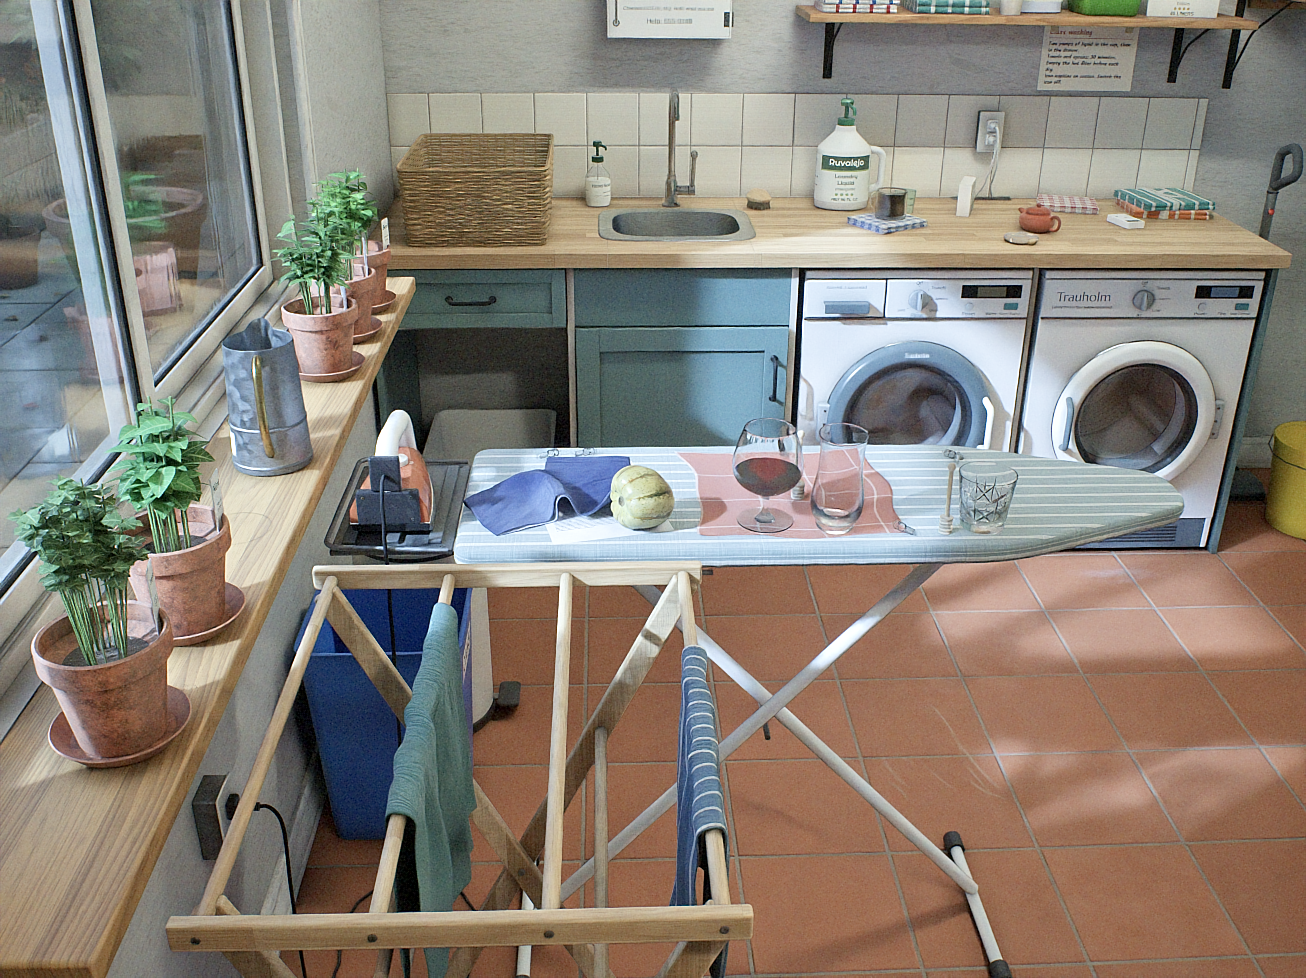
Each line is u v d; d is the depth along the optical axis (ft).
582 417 10.979
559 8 11.434
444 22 11.439
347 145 9.912
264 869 7.288
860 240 10.787
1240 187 12.446
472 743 8.809
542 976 7.246
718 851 3.782
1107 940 7.520
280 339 6.043
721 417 11.068
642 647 5.423
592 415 10.975
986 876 8.016
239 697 6.858
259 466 5.970
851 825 8.451
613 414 11.009
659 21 11.159
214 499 4.643
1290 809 8.607
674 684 9.933
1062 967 7.329
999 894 7.870
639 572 5.329
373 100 11.044
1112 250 10.604
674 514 6.165
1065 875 8.025
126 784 3.936
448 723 4.656
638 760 9.064
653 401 10.973
